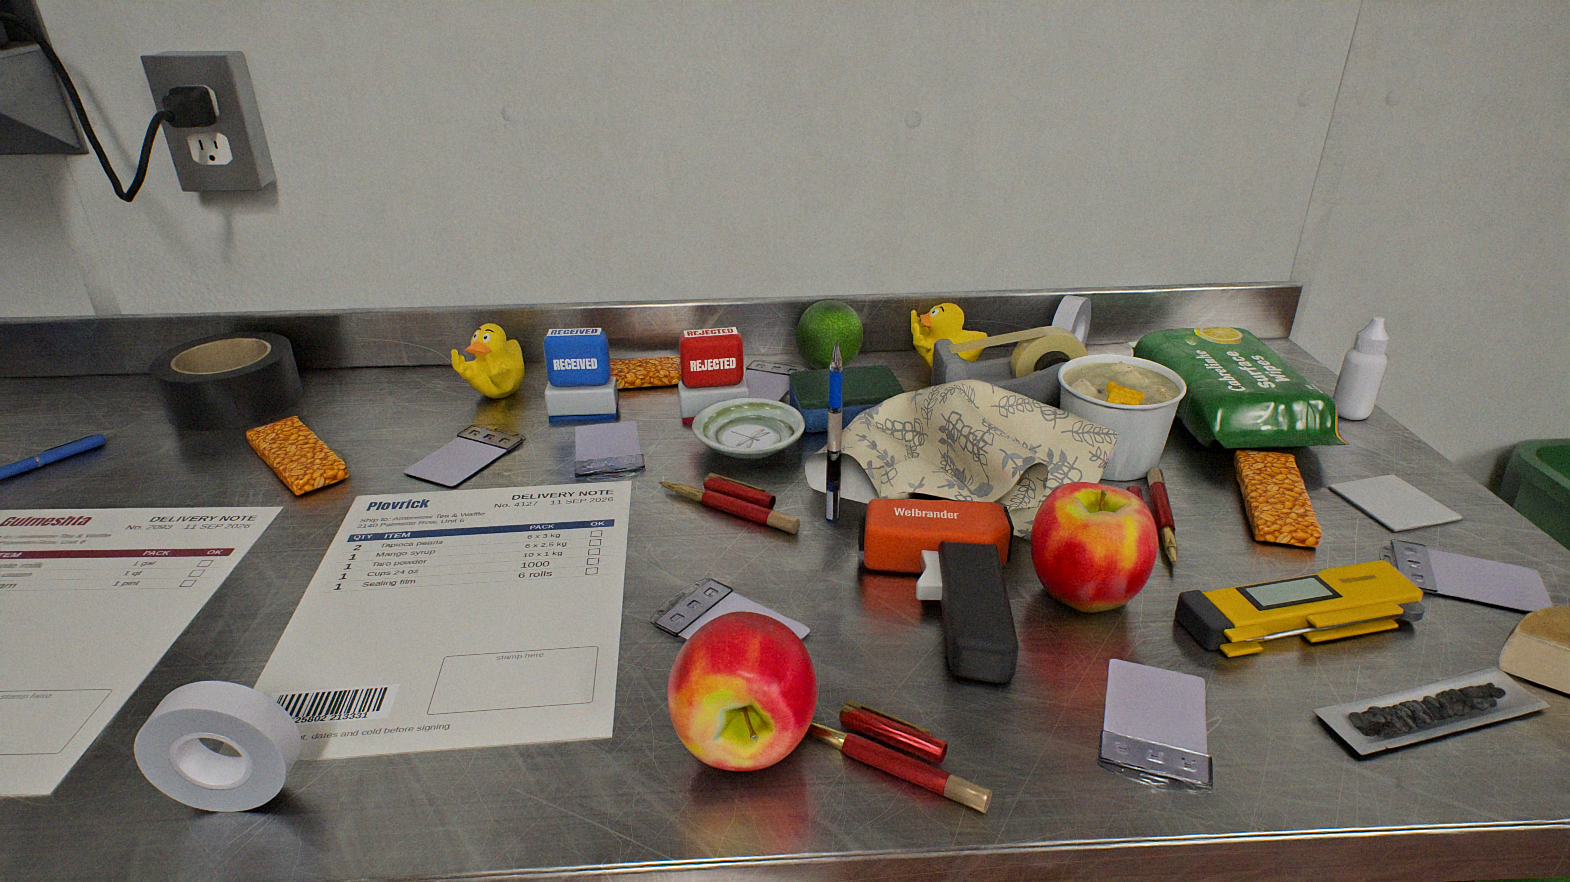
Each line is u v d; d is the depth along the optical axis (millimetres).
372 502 778
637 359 980
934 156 963
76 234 954
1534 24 936
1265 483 763
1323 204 1006
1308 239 1023
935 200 984
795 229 990
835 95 931
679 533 737
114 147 920
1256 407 810
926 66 923
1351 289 1055
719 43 904
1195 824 504
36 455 831
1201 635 619
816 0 891
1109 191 989
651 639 632
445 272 993
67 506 780
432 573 695
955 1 897
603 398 889
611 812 514
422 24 883
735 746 513
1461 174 1001
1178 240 1018
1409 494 769
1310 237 1022
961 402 753
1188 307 1020
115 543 733
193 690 494
